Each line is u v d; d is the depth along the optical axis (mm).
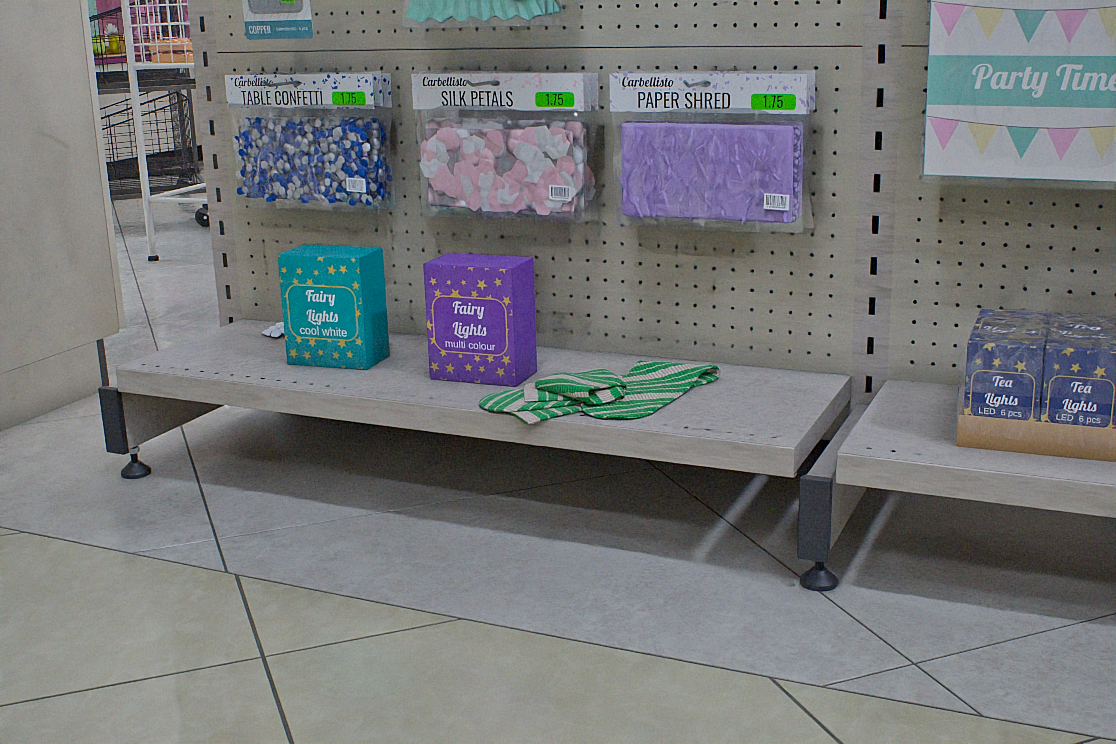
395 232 1827
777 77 1467
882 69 1491
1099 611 1349
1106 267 1448
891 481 1330
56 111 2072
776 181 1494
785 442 1381
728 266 1635
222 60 1869
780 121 1522
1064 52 1333
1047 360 1298
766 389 1563
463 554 1539
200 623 1385
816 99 1532
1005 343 1312
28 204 2038
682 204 1552
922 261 1532
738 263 1629
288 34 1646
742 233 1616
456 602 1418
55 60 2059
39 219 2062
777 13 1523
